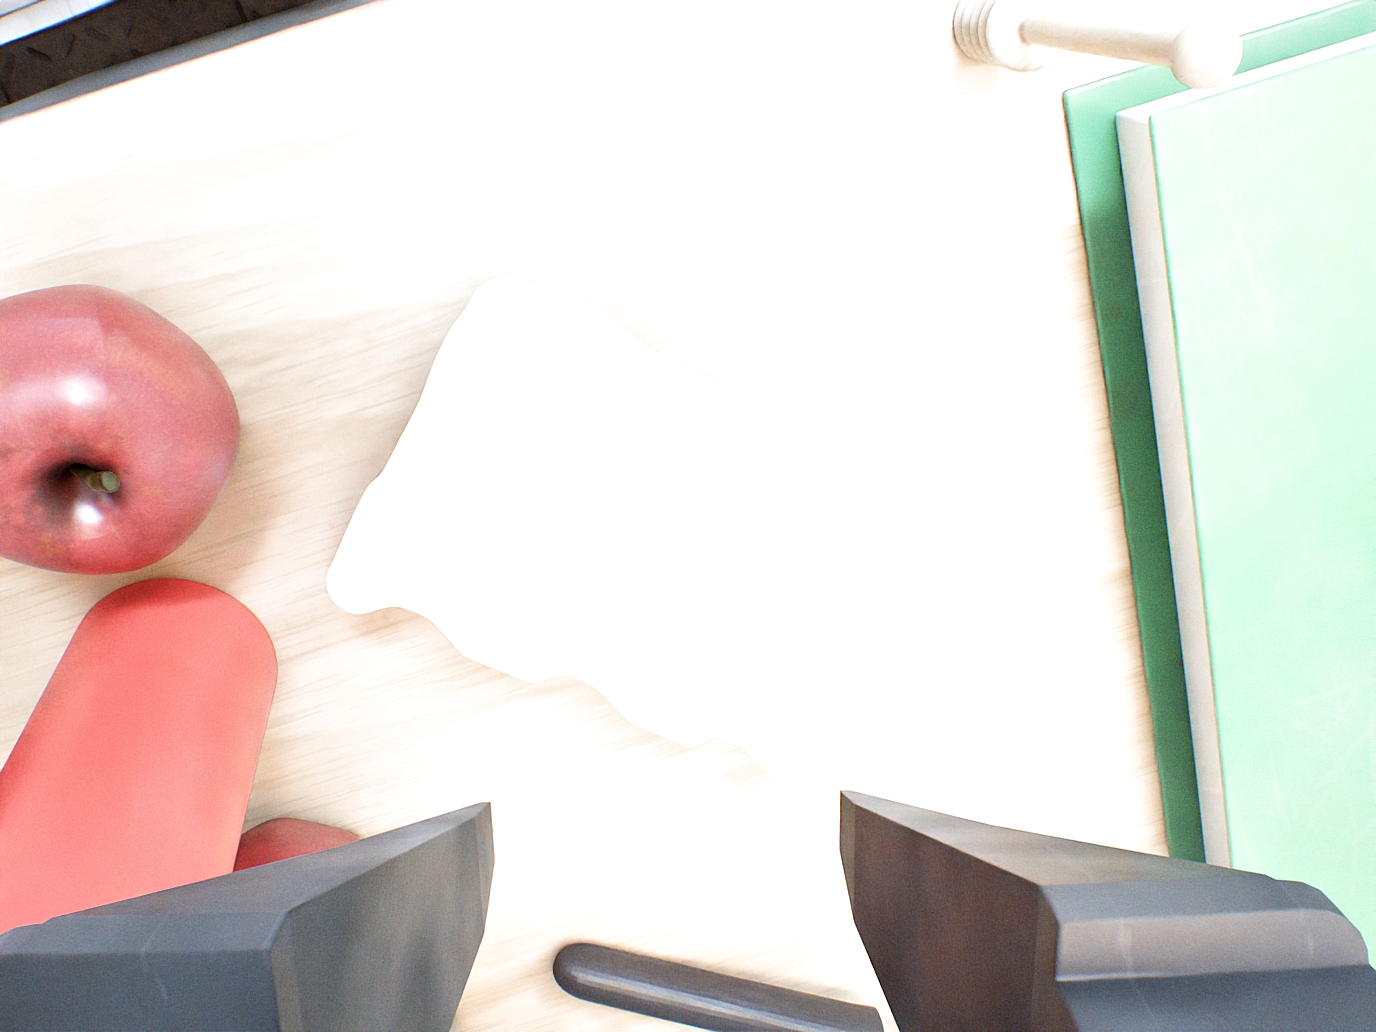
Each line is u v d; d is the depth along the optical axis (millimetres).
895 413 366
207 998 112
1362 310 320
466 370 327
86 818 256
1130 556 396
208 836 277
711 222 335
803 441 330
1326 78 294
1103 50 263
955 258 350
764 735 379
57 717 290
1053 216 349
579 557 361
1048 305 360
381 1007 140
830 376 358
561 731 392
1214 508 337
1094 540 394
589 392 340
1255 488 337
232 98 305
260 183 314
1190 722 425
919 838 150
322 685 373
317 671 370
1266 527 343
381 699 377
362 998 134
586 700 389
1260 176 301
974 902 134
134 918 116
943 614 396
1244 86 292
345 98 309
